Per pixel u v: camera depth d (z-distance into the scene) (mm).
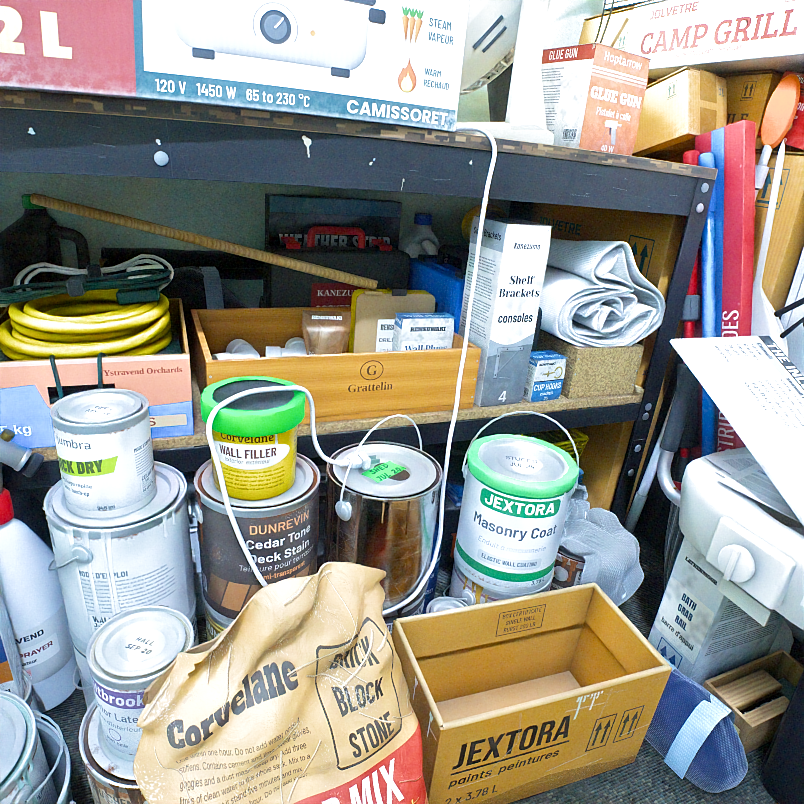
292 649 577
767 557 702
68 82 584
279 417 692
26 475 727
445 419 1002
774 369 896
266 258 1010
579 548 973
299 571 781
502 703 919
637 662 819
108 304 940
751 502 777
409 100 753
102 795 583
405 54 727
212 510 719
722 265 1069
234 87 656
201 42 624
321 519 1094
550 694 942
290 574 769
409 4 704
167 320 891
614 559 979
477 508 870
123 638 603
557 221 1468
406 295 1035
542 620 896
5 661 662
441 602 929
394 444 905
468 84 928
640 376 1271
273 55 661
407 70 736
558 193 908
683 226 1151
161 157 676
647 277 1211
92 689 749
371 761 599
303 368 874
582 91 903
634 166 939
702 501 809
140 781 514
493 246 951
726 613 865
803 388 885
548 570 903
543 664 960
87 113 634
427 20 722
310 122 726
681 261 1061
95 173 660
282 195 1155
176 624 622
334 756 577
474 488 870
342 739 585
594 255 1053
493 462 889
